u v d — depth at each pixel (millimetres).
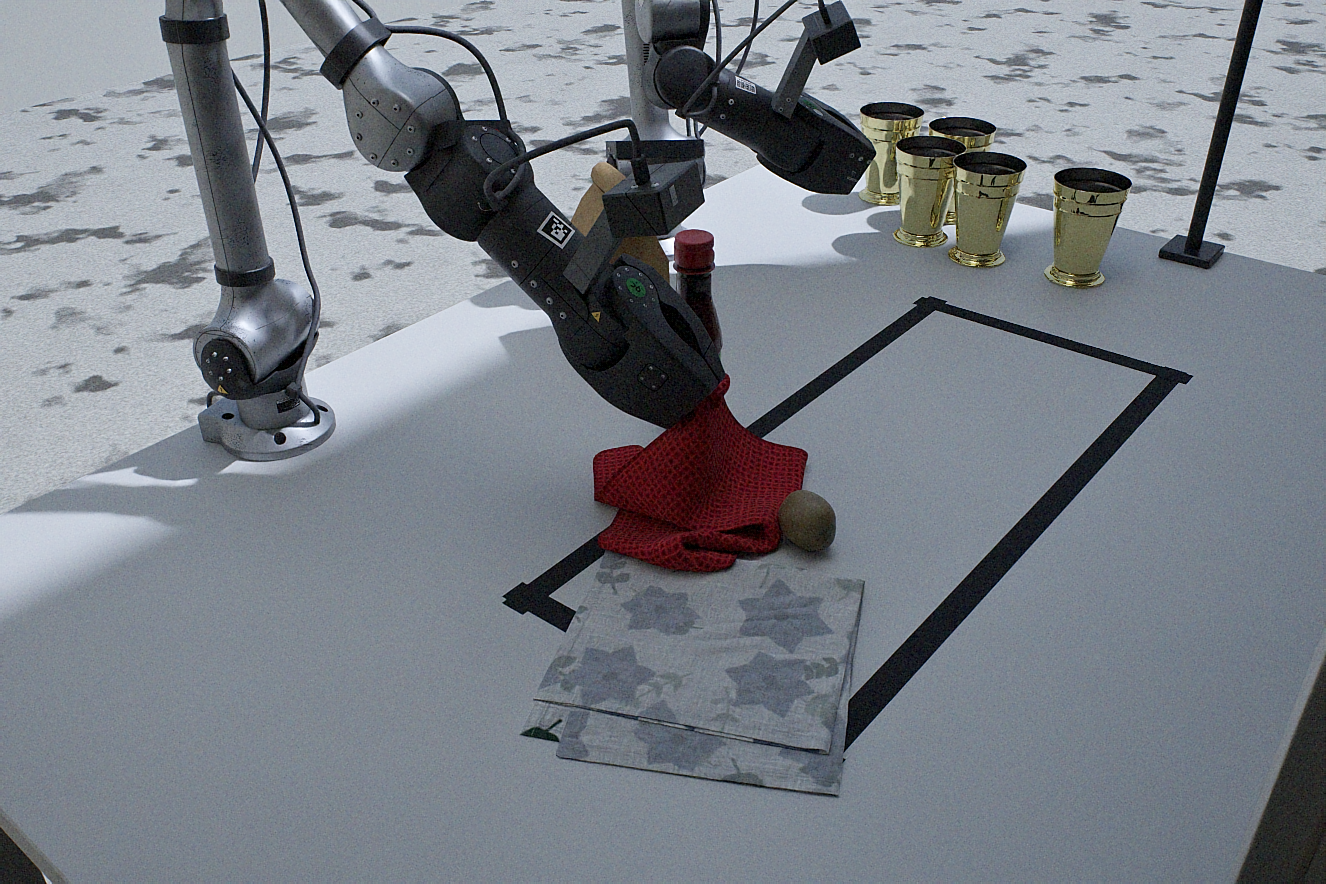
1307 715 133
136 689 833
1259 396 1159
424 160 958
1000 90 4808
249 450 1079
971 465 1061
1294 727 135
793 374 1208
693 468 952
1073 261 1365
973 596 907
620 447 1087
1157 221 3595
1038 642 862
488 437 1112
